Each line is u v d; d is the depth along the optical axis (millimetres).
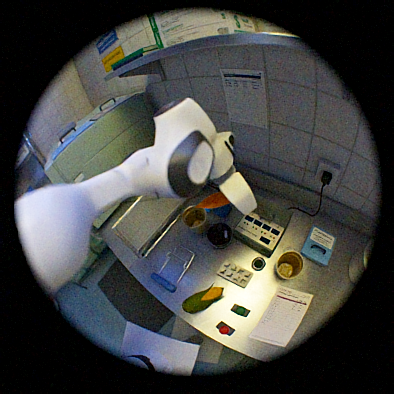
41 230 92
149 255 644
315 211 586
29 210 89
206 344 923
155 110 819
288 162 560
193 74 518
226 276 506
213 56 413
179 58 482
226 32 207
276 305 410
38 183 1071
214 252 599
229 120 595
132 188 307
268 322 377
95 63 737
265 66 349
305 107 366
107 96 996
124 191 295
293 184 595
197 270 566
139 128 775
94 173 667
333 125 334
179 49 246
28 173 934
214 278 534
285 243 547
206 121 286
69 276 117
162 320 1141
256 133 567
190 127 263
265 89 409
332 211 516
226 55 387
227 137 372
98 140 626
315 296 376
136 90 771
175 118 249
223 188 379
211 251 604
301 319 340
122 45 523
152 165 253
